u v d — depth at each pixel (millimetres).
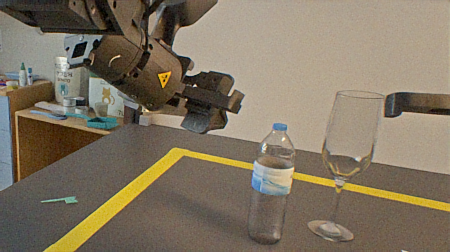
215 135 1072
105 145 992
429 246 603
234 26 983
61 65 2102
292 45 925
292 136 972
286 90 955
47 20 280
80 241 591
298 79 935
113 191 748
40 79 2361
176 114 465
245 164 879
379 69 851
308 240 600
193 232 617
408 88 837
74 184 776
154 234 610
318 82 914
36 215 663
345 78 885
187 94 369
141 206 693
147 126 1149
